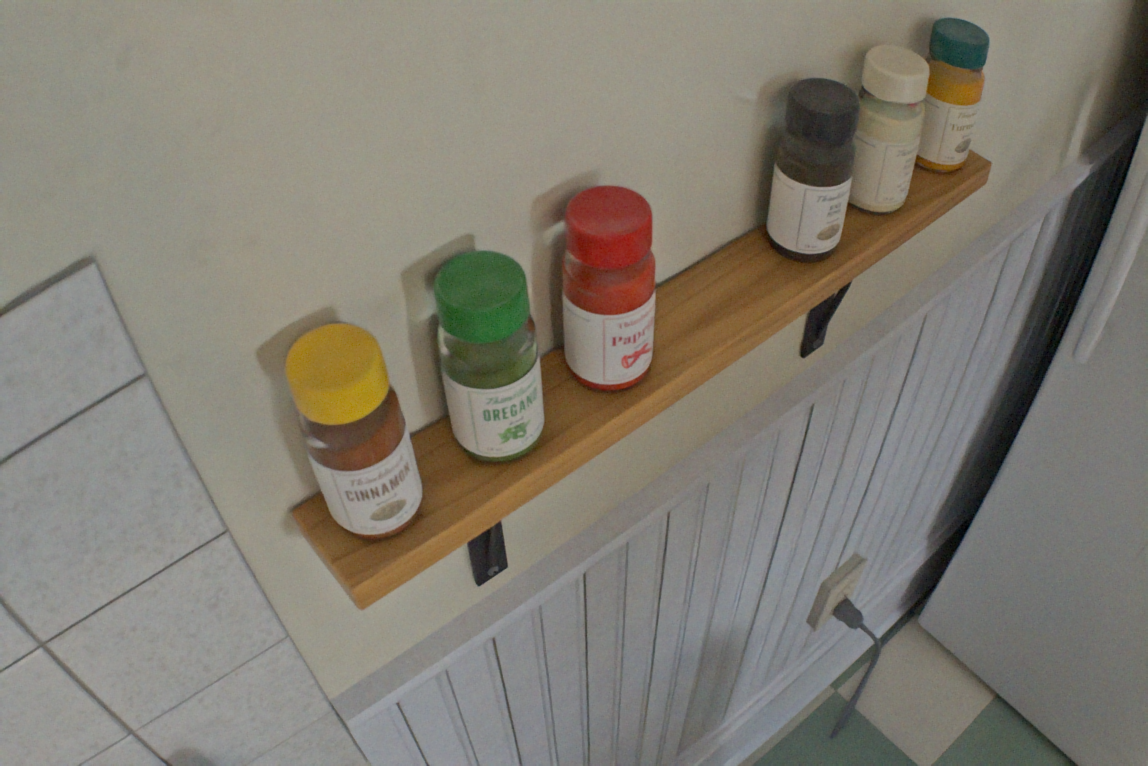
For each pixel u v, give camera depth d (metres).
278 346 0.389
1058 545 1.250
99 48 0.262
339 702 0.586
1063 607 1.294
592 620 0.767
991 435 1.412
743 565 0.942
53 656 0.395
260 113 0.318
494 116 0.390
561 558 0.654
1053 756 1.475
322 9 0.308
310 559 0.488
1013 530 1.319
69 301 0.302
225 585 0.446
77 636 0.395
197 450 0.392
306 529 0.443
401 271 0.410
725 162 0.516
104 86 0.271
